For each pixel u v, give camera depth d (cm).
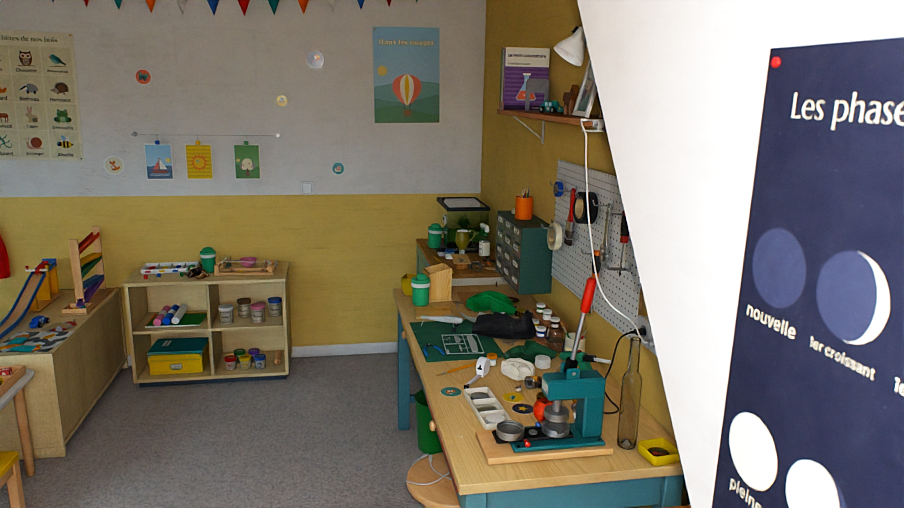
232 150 390.4
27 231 380.6
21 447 302.9
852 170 59.2
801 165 65.6
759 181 72.0
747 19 73.6
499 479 167.0
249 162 388.4
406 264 425.9
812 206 64.2
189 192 391.6
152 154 377.8
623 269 209.3
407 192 415.0
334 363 417.6
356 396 373.4
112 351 379.7
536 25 303.9
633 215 102.2
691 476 87.4
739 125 75.5
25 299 344.9
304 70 387.2
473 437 187.0
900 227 54.4
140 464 302.3
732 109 76.7
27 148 370.2
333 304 423.4
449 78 403.2
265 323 386.8
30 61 360.4
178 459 307.0
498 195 378.7
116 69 369.3
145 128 379.1
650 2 95.4
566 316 274.0
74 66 364.9
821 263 63.2
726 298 78.7
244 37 377.3
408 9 389.6
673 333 91.1
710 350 82.3
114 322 384.4
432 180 416.1
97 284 374.3
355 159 404.5
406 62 396.0
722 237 79.2
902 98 53.9
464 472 169.7
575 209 239.3
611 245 223.2
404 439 328.4
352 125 399.4
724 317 79.2
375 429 337.5
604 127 184.3
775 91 69.1
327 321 425.3
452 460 175.1
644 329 198.8
